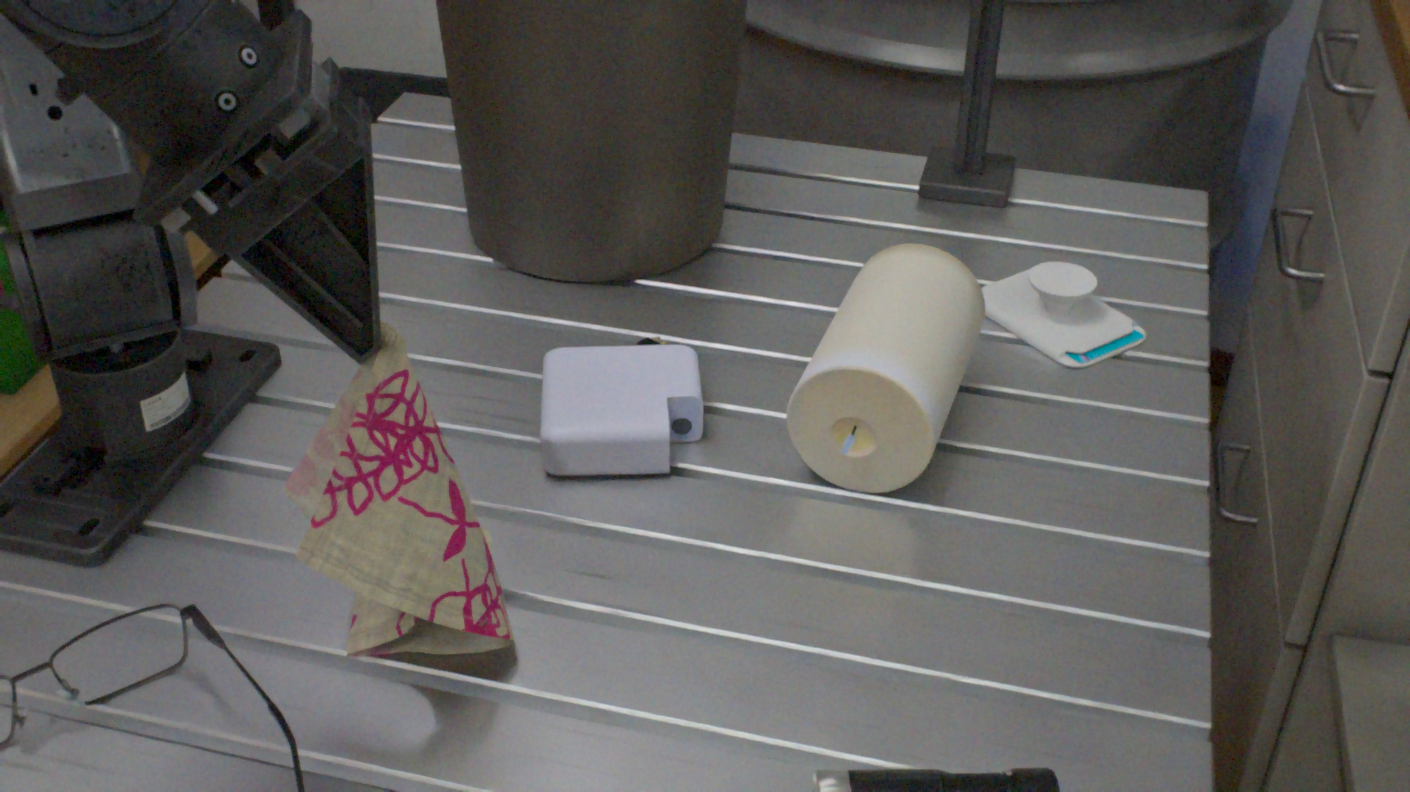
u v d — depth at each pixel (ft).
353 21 7.883
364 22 7.871
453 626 2.153
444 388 2.855
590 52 2.797
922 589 2.437
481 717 2.187
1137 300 3.140
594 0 2.726
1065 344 2.960
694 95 2.940
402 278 3.178
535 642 2.312
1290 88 6.972
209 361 2.845
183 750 2.130
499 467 2.661
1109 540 2.529
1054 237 3.352
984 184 3.467
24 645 2.294
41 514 2.490
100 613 2.382
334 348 2.983
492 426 2.759
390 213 3.406
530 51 2.829
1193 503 2.602
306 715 2.186
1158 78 4.759
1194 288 3.182
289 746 2.016
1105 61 4.648
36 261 2.320
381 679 2.245
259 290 3.132
